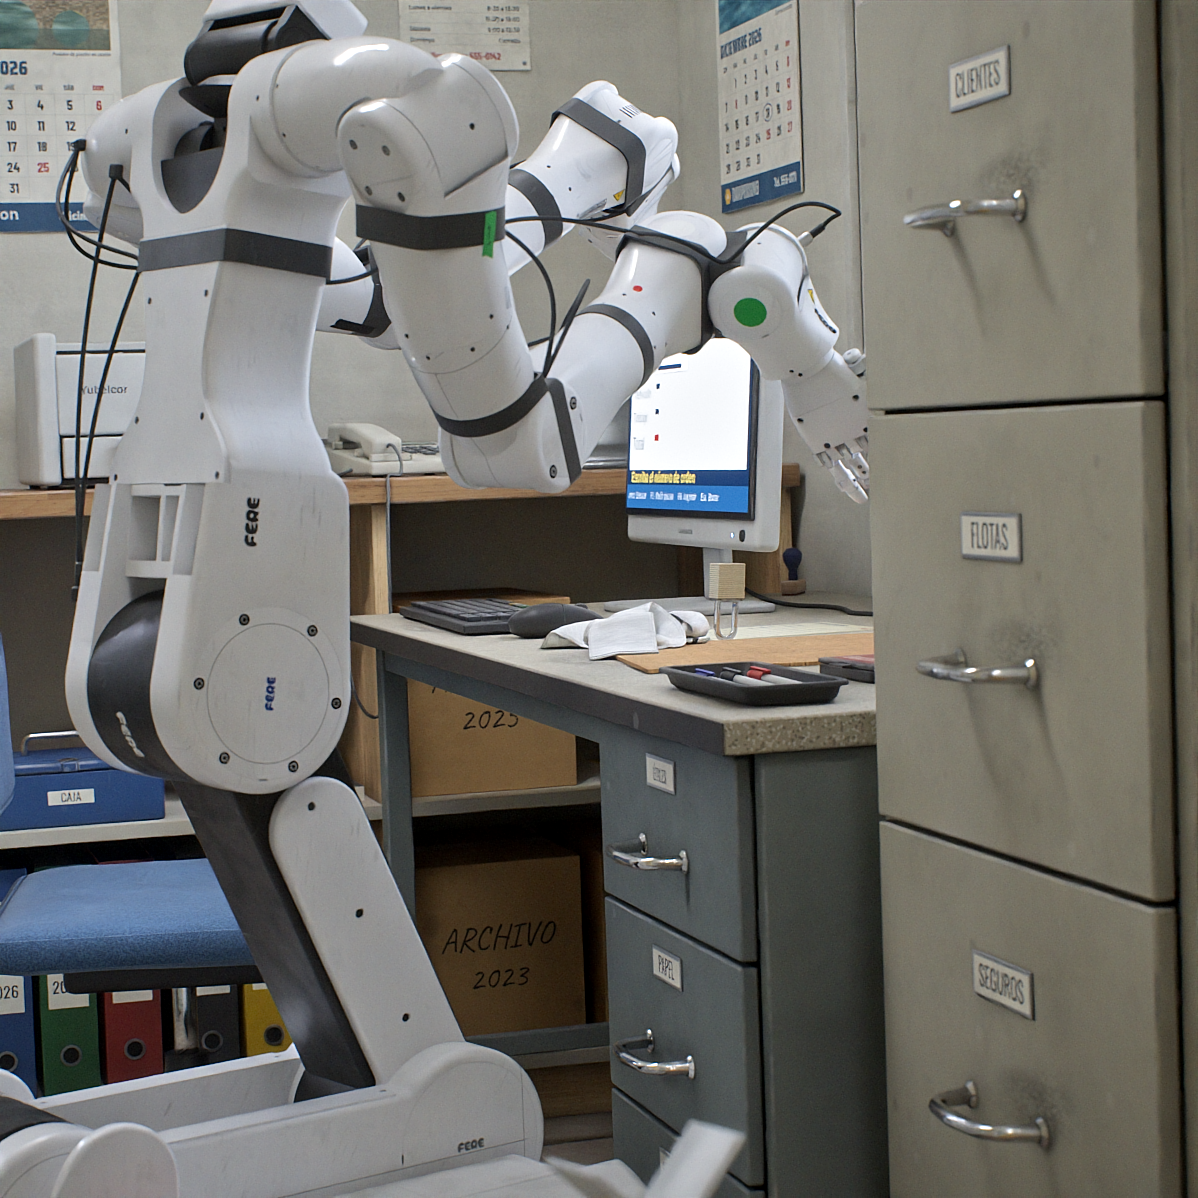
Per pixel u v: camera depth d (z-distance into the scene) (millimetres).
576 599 4110
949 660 1804
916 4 1831
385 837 3415
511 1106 2135
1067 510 1650
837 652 2536
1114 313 1578
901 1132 1959
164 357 2051
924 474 1858
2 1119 1940
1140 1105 1598
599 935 3735
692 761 2136
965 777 1817
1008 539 1729
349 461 3626
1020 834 1738
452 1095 2099
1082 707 1644
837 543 3600
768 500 3048
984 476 1764
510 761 3666
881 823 1966
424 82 1872
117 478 2102
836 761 2042
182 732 1947
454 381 1945
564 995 3705
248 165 1968
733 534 3114
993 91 1717
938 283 1819
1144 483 1555
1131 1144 1612
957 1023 1851
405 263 1898
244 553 1970
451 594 3855
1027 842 1729
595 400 2070
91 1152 1874
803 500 3715
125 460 2093
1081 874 1657
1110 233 1578
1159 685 1564
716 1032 2113
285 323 2036
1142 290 1548
